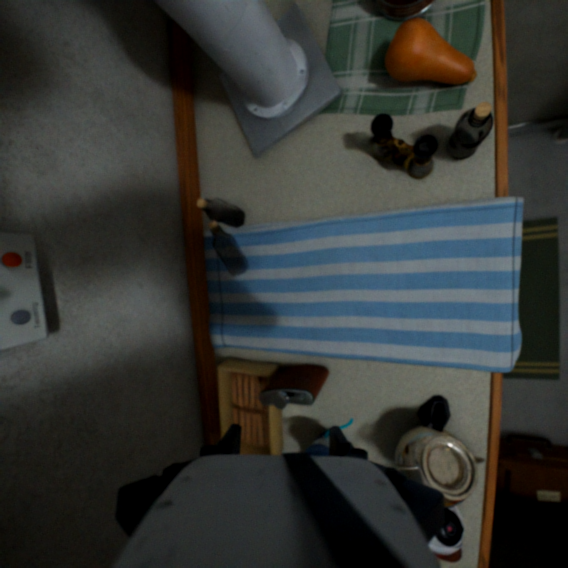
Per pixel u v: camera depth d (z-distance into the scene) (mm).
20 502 263
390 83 373
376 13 369
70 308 319
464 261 361
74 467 315
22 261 256
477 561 399
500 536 1020
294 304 469
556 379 1020
